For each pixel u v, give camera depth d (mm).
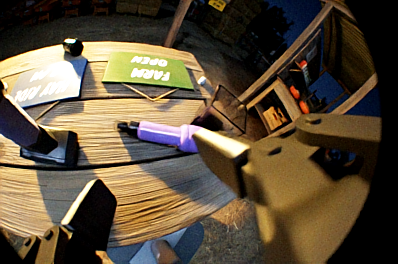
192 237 439
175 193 157
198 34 3466
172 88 269
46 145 84
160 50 348
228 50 3871
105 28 1699
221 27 3455
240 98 1583
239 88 2225
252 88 1375
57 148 99
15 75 101
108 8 2092
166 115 224
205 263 512
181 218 139
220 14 3242
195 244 417
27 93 109
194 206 155
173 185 163
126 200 128
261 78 1224
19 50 623
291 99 952
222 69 2378
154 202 140
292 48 743
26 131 54
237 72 2755
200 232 466
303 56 769
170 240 396
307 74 980
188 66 353
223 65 2561
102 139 157
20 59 118
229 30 3638
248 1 2367
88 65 212
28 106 105
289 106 986
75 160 124
